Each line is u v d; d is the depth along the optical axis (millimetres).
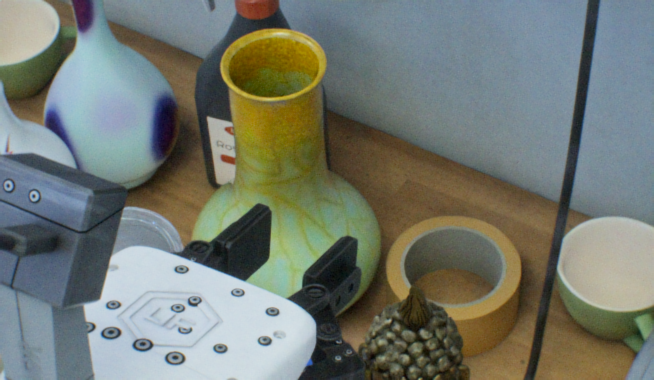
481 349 1211
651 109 1189
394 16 1276
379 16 1286
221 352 621
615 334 1192
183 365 613
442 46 1268
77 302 527
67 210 518
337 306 703
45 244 515
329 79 1377
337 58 1352
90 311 639
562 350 1215
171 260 672
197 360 616
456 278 1267
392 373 904
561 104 1238
